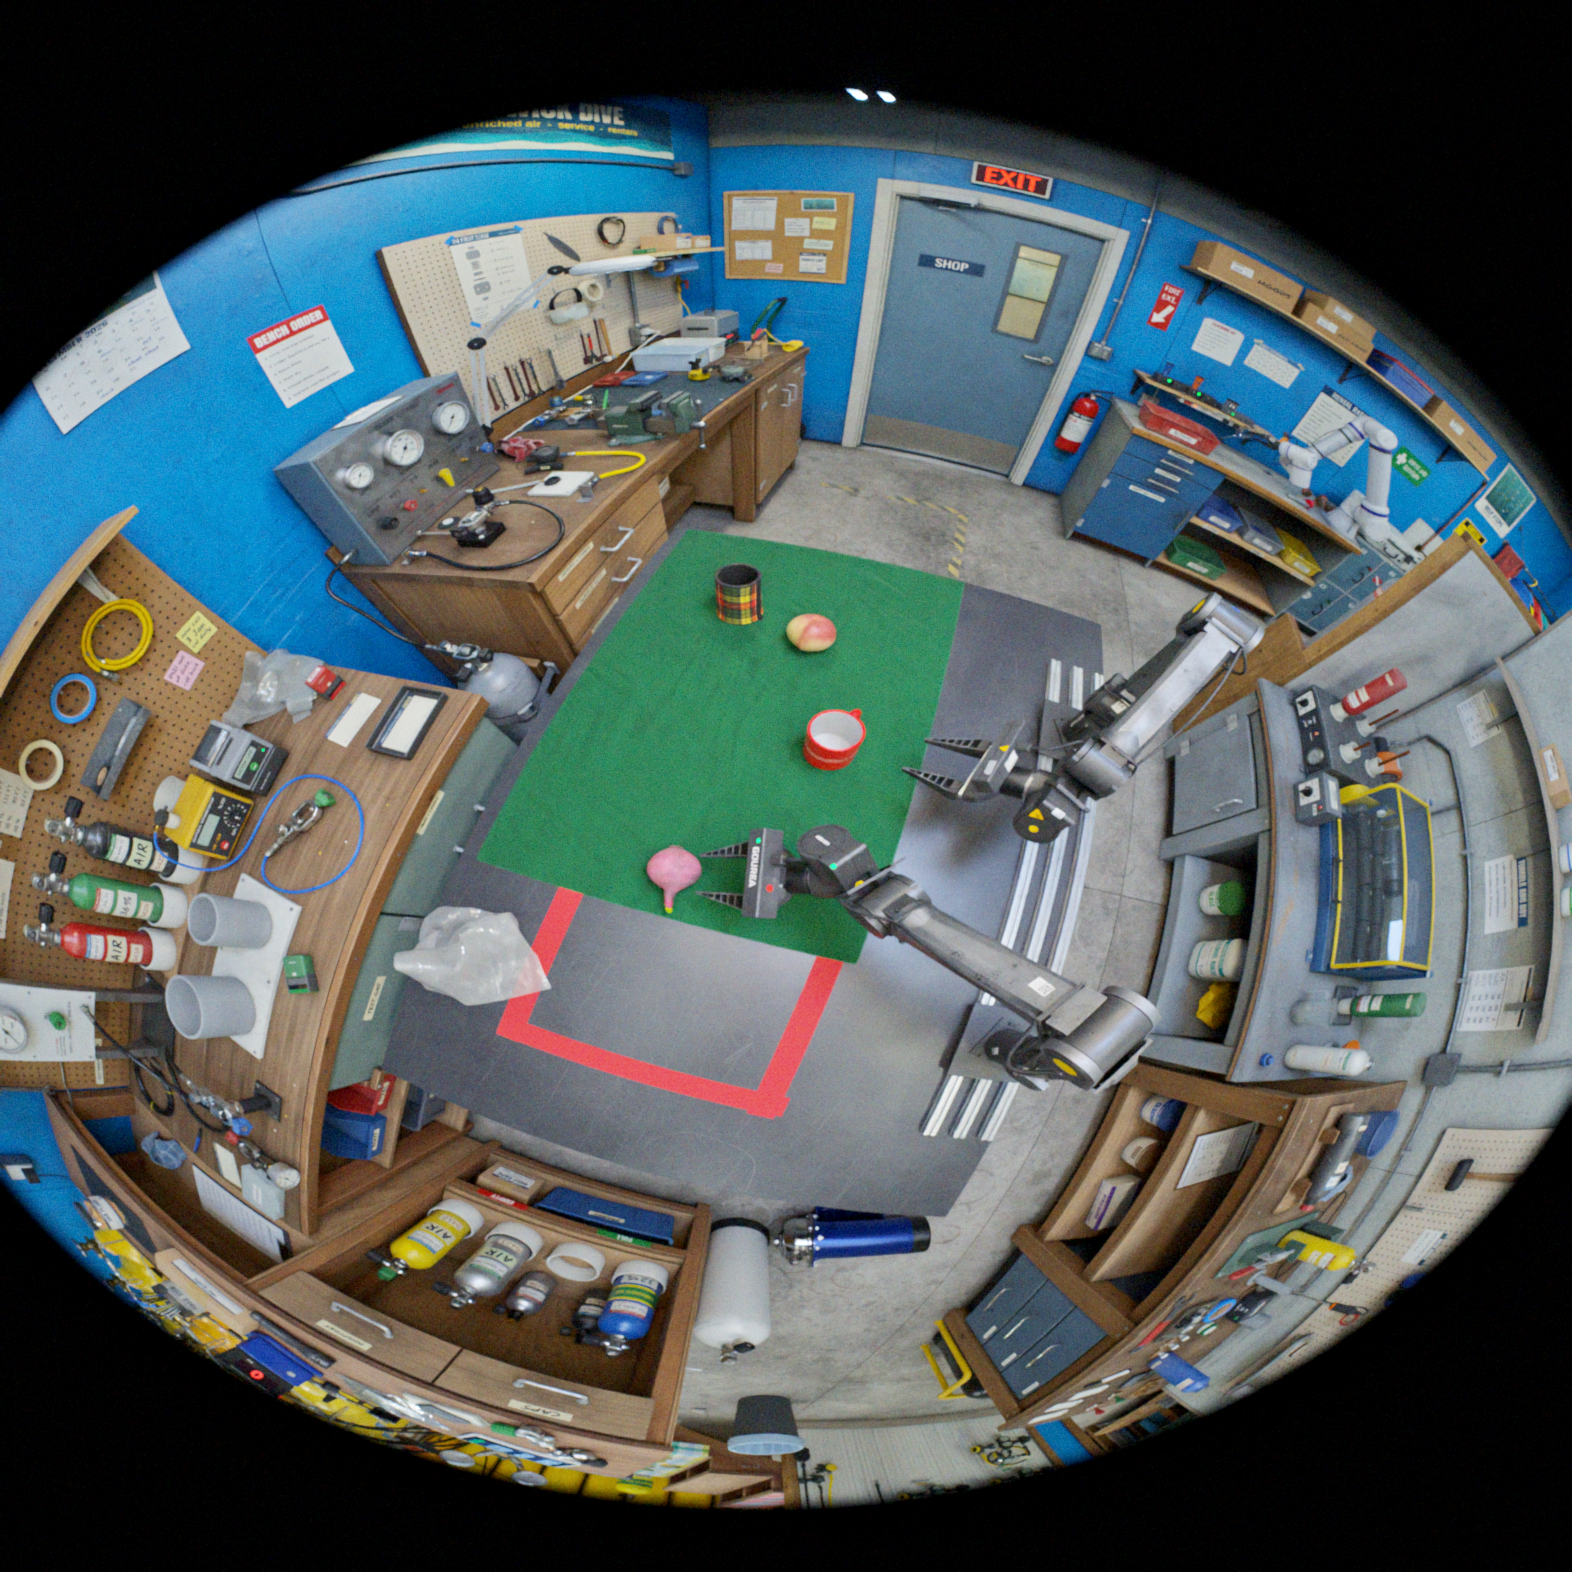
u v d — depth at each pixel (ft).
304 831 2.325
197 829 1.974
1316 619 6.331
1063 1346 1.397
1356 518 3.510
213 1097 1.384
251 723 2.627
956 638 3.105
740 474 6.136
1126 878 5.219
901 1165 2.010
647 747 2.809
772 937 2.459
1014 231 2.127
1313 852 3.250
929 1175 1.978
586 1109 2.122
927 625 3.133
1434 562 1.459
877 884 1.932
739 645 3.055
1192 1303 1.027
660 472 3.874
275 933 2.106
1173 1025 4.157
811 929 2.473
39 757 1.126
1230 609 1.402
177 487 1.343
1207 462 4.354
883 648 3.059
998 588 6.726
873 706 2.909
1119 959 4.884
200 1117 1.591
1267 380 2.890
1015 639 3.119
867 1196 1.940
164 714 2.069
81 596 1.082
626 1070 2.209
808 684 2.957
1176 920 4.596
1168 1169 2.621
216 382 0.953
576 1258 2.644
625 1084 2.182
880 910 1.754
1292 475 3.607
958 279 3.634
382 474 2.482
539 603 3.304
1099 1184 3.434
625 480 3.396
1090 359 4.385
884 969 2.404
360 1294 1.288
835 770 2.767
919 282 3.916
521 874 2.555
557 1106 2.121
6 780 0.878
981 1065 2.137
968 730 2.866
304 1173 1.579
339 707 2.649
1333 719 3.358
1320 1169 1.322
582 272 1.632
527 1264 2.587
